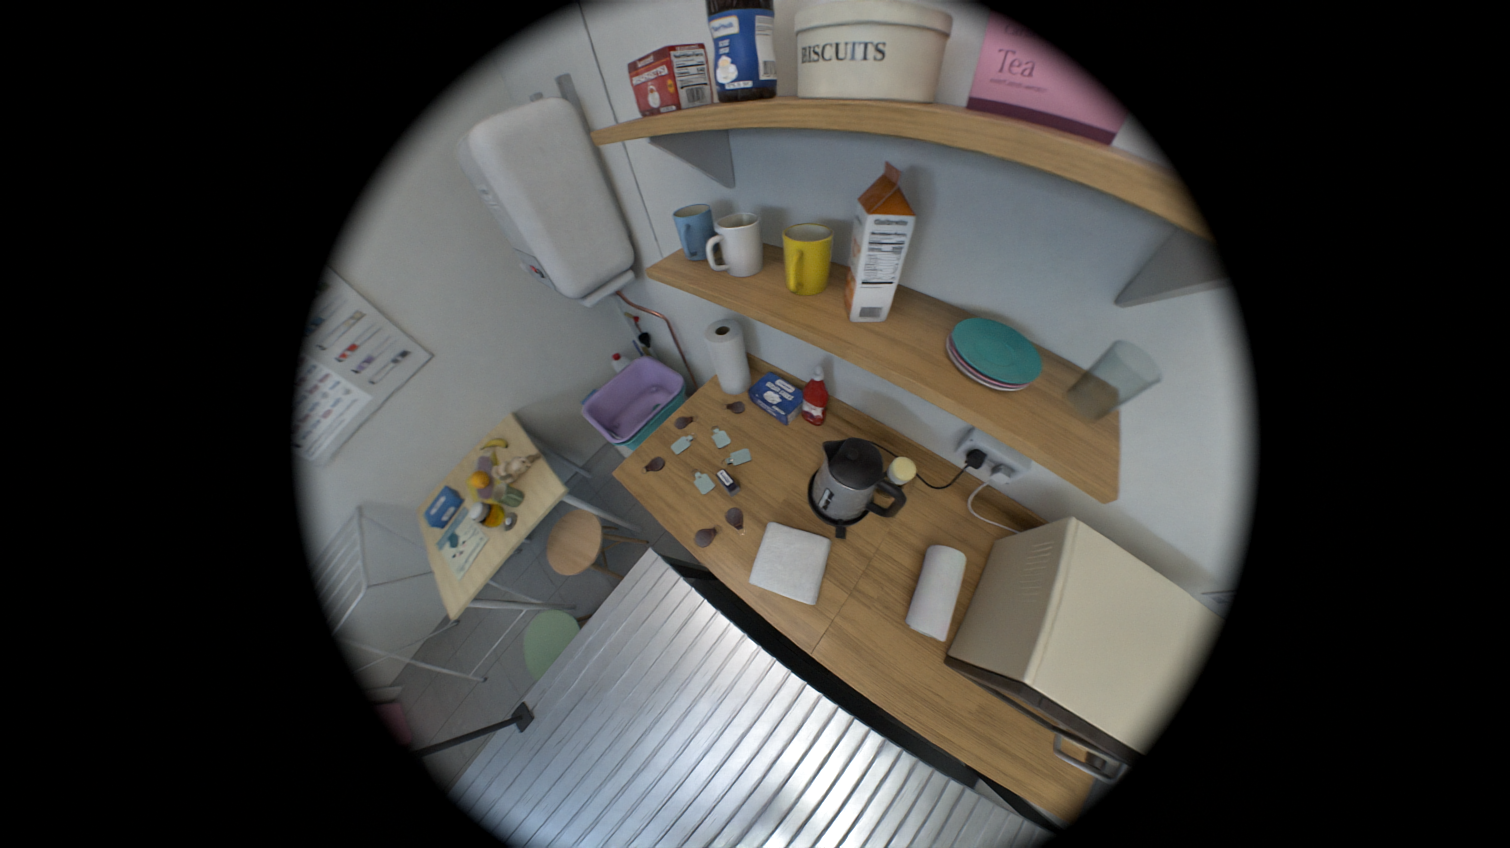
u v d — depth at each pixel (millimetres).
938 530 673
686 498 766
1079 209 226
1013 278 333
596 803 442
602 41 344
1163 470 328
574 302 1226
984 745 425
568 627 974
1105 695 270
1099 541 386
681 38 299
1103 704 265
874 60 152
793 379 881
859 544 674
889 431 764
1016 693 303
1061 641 322
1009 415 307
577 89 464
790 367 869
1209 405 233
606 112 489
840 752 500
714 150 412
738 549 689
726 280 490
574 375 1433
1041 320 344
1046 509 580
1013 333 343
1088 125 137
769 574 614
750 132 390
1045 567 410
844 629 581
